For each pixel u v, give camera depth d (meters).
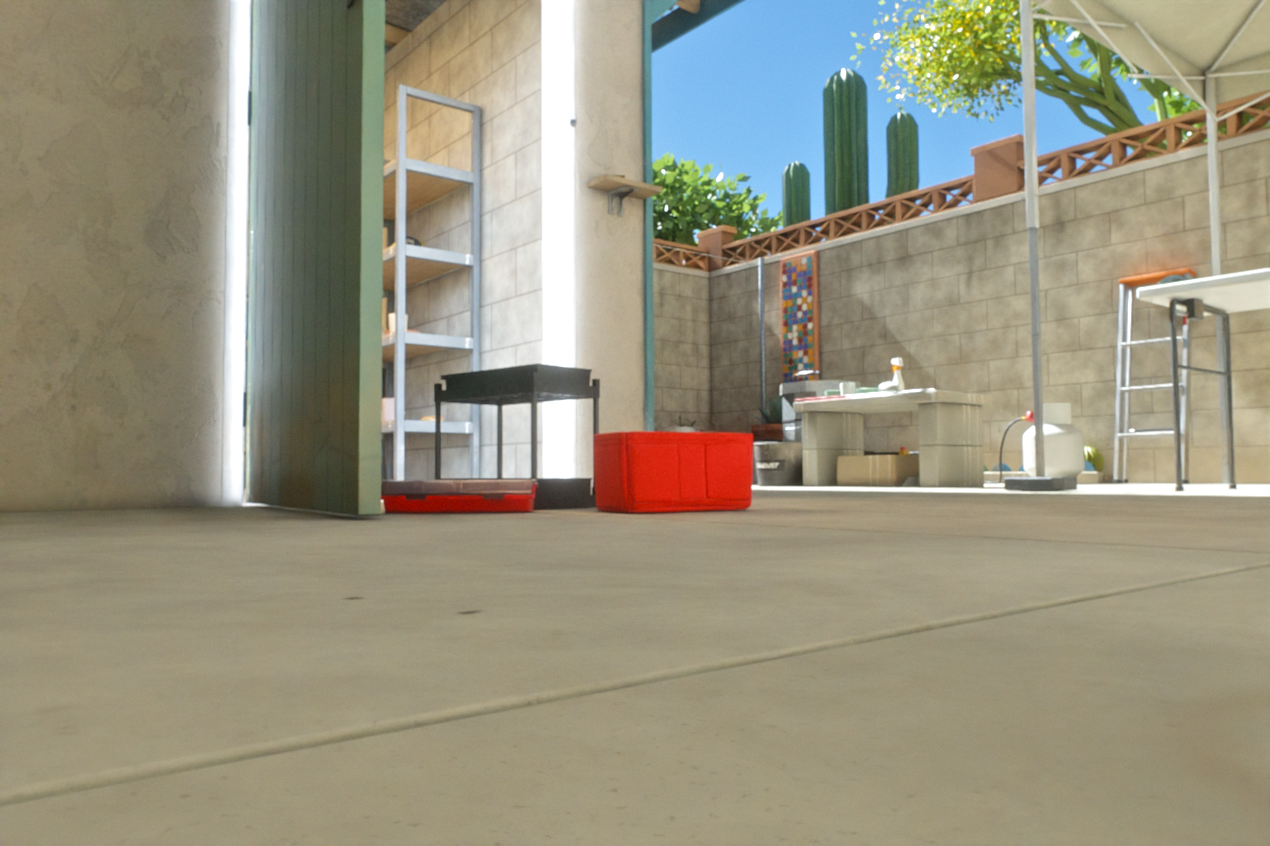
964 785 0.227
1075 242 5.588
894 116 8.099
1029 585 0.622
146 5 2.284
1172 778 0.231
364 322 1.590
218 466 2.340
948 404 4.337
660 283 7.793
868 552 0.885
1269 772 0.235
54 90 2.154
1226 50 4.498
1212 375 4.981
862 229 6.865
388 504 1.821
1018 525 1.307
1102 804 0.213
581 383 2.113
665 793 0.223
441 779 0.234
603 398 3.107
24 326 2.096
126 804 0.218
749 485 1.880
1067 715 0.291
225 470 2.350
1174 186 5.157
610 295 3.145
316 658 0.390
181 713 0.301
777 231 7.534
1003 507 1.957
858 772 0.237
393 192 4.196
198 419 2.316
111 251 2.212
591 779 0.233
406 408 4.546
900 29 6.365
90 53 2.203
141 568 0.777
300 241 1.954
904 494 3.128
